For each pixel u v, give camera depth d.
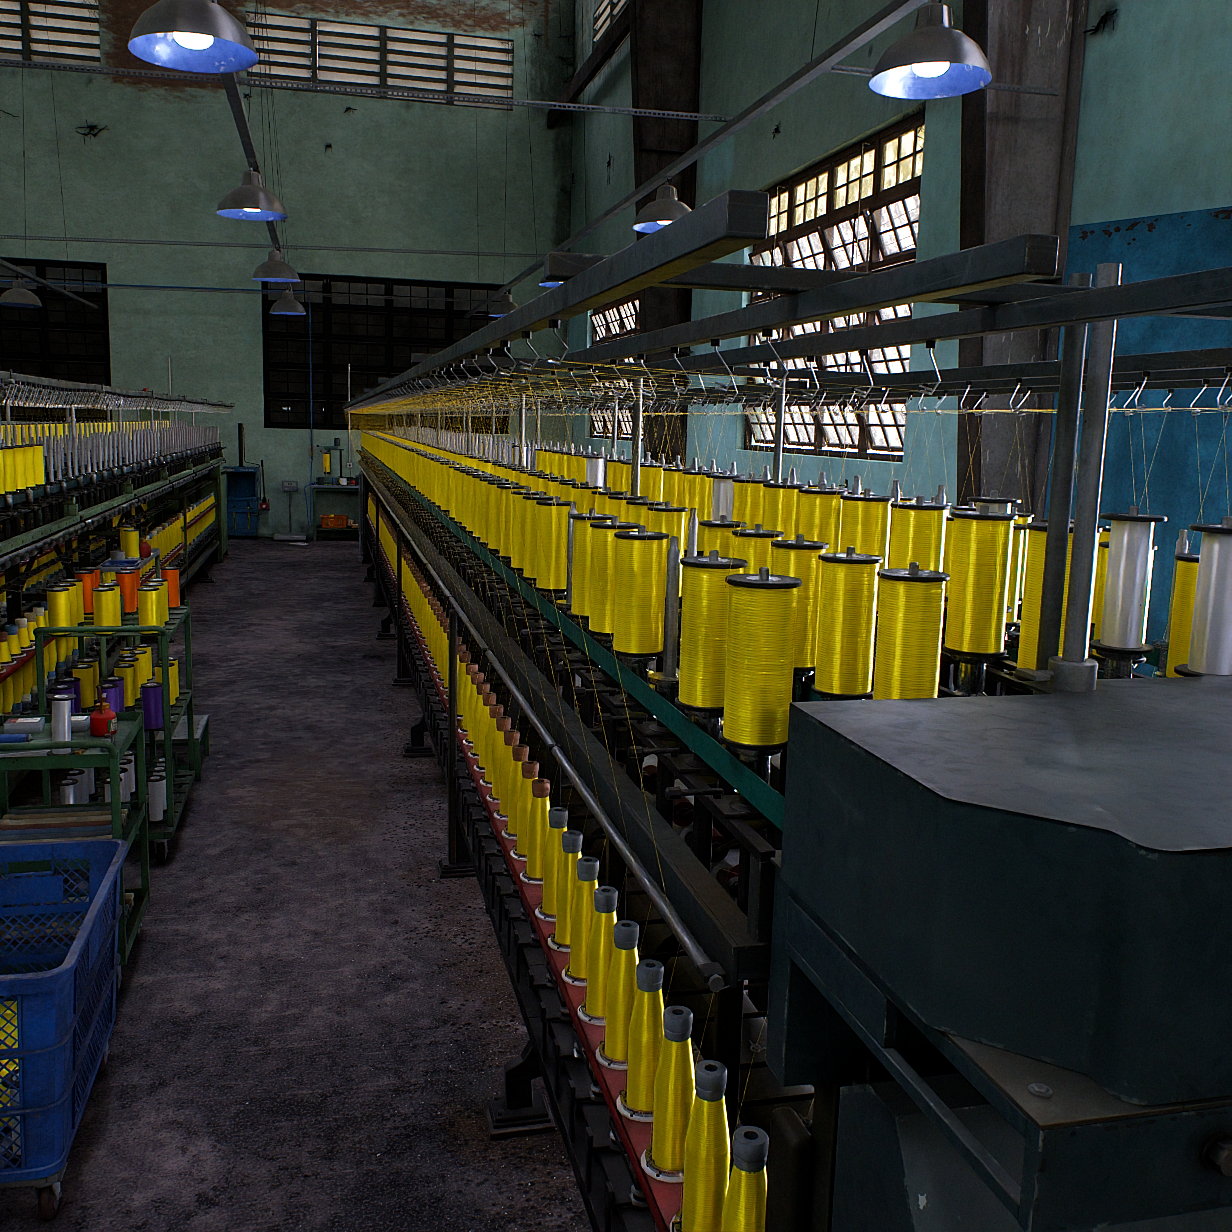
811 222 9.411
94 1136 2.988
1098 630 1.831
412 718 7.252
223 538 14.745
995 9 5.833
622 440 15.175
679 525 2.314
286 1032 3.518
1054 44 5.937
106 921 3.057
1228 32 4.938
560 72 17.738
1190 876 0.741
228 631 9.971
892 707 1.099
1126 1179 0.763
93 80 16.264
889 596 1.344
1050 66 5.950
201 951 4.031
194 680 8.109
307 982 3.833
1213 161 5.029
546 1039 2.861
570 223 18.118
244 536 17.710
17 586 5.861
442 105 17.409
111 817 3.875
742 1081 2.537
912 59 4.024
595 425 17.221
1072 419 1.203
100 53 16.238
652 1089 2.064
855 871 0.973
